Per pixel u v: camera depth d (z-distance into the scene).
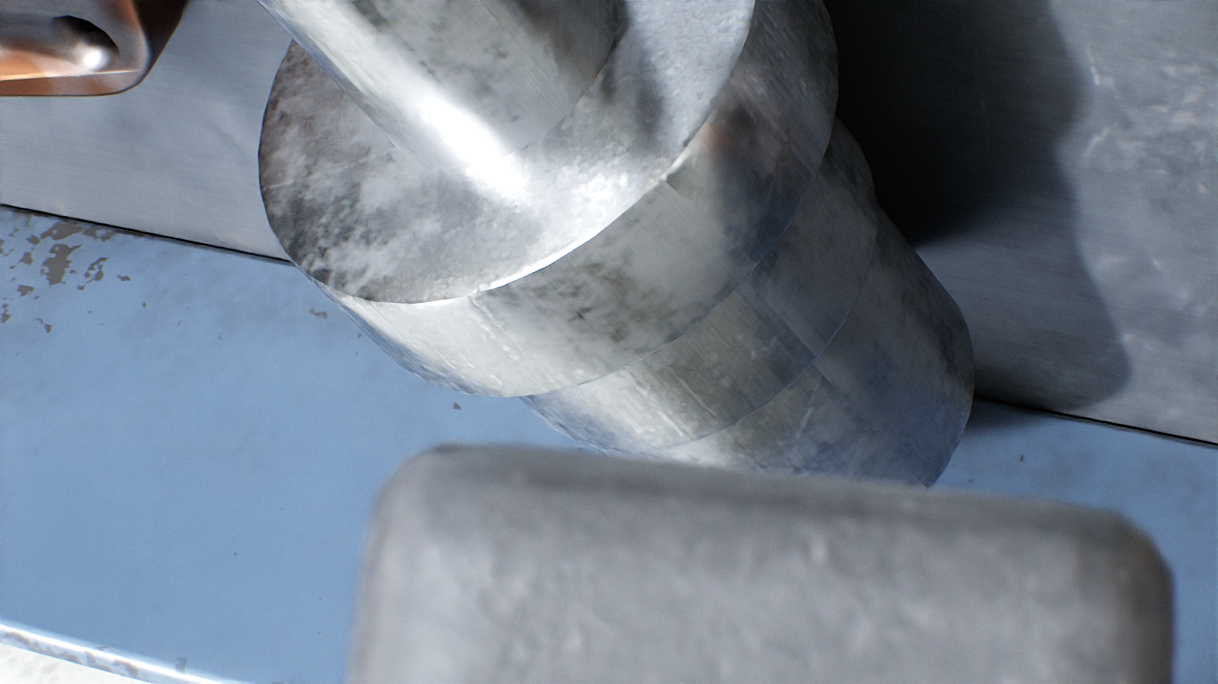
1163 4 0.355
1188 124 0.369
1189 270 0.391
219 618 0.428
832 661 0.089
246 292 0.463
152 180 0.463
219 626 0.427
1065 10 0.362
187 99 0.443
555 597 0.090
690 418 0.362
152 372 0.457
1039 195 0.390
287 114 0.361
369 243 0.343
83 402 0.456
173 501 0.441
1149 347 0.406
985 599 0.090
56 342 0.464
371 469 0.439
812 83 0.342
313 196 0.352
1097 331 0.408
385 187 0.347
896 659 0.089
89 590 0.435
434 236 0.339
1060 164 0.384
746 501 0.091
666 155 0.328
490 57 0.329
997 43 0.371
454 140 0.338
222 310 0.461
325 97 0.360
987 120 0.383
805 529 0.091
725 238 0.336
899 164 0.396
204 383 0.454
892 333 0.375
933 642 0.090
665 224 0.330
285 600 0.428
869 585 0.090
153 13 0.415
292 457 0.442
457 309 0.334
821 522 0.091
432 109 0.333
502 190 0.337
